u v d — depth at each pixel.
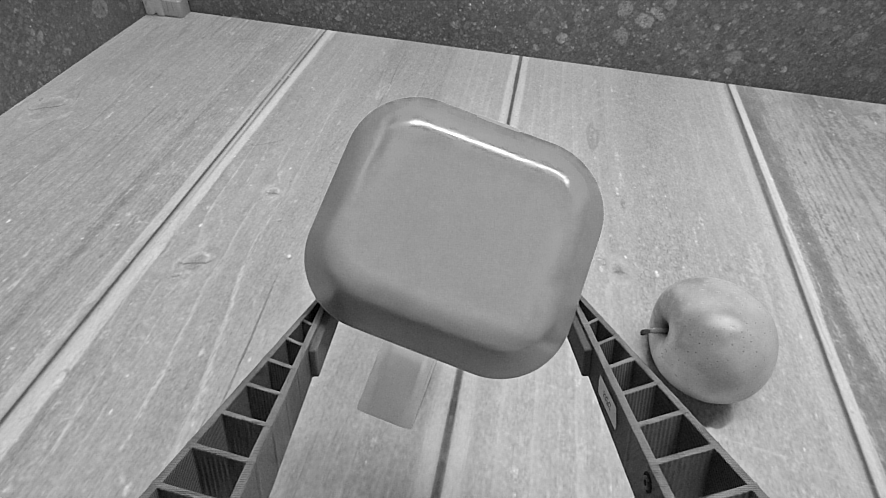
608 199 0.393
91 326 0.296
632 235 0.367
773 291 0.337
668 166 0.425
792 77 0.510
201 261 0.333
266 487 0.104
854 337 0.315
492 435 0.262
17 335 0.290
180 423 0.260
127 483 0.239
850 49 0.484
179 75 0.489
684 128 0.465
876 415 0.280
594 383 0.132
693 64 0.520
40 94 0.457
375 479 0.245
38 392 0.267
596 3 0.500
